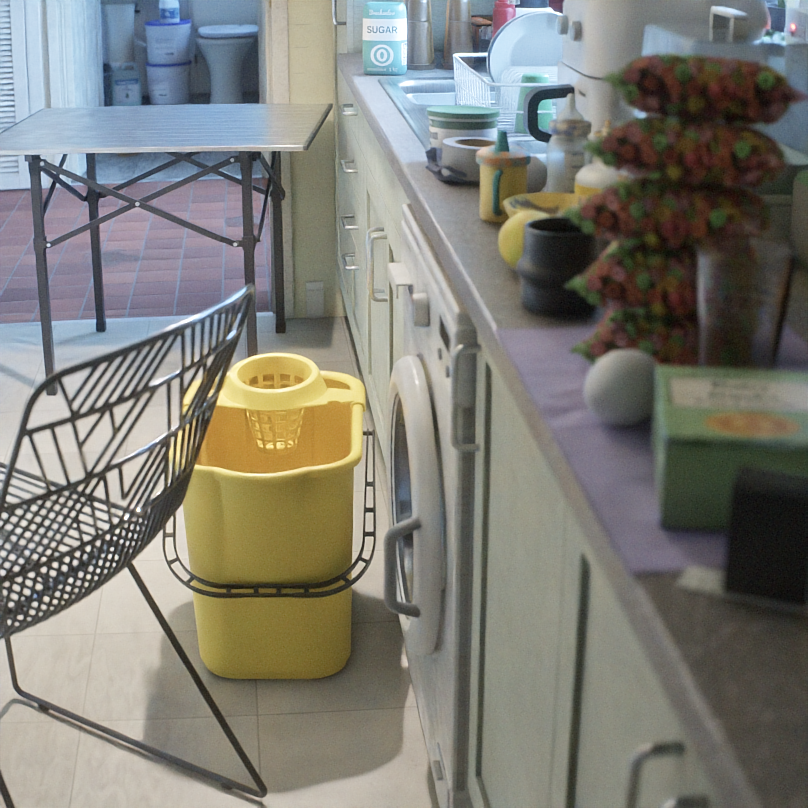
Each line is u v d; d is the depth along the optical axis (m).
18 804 2.134
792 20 2.019
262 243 5.421
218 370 1.842
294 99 4.281
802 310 1.512
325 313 4.533
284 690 2.476
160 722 2.372
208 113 4.047
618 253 1.284
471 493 1.811
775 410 1.037
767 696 0.798
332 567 2.427
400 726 2.370
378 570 2.909
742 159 1.193
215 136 3.682
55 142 3.657
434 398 2.055
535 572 1.453
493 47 2.621
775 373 1.117
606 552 1.007
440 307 1.846
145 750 2.271
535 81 2.382
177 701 2.436
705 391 1.076
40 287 3.757
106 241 5.486
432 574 1.928
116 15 8.630
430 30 3.314
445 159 2.107
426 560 1.924
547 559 1.389
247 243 3.686
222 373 1.889
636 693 1.064
